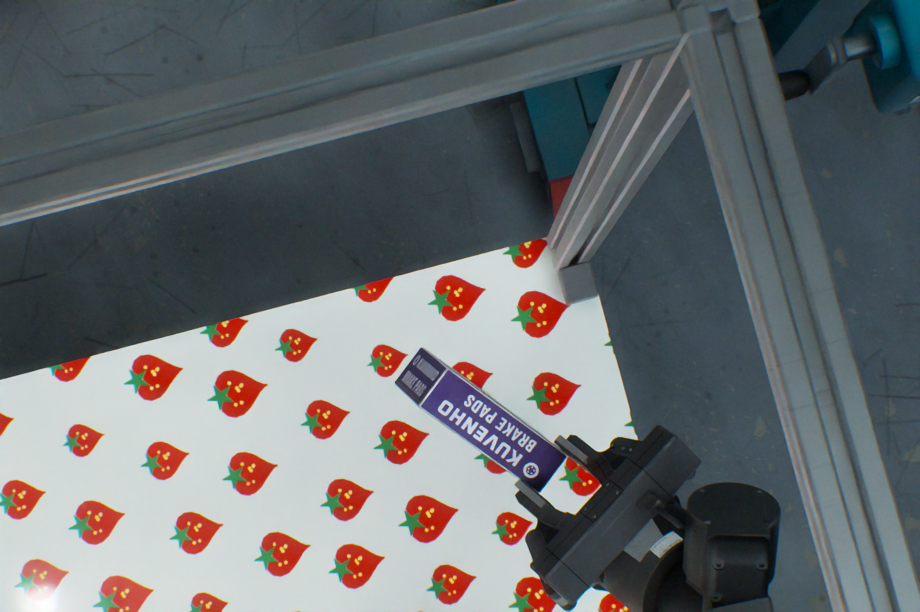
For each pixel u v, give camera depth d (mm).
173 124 856
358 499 1854
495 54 859
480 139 2653
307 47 2660
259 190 2648
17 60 2658
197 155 849
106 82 2656
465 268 1867
